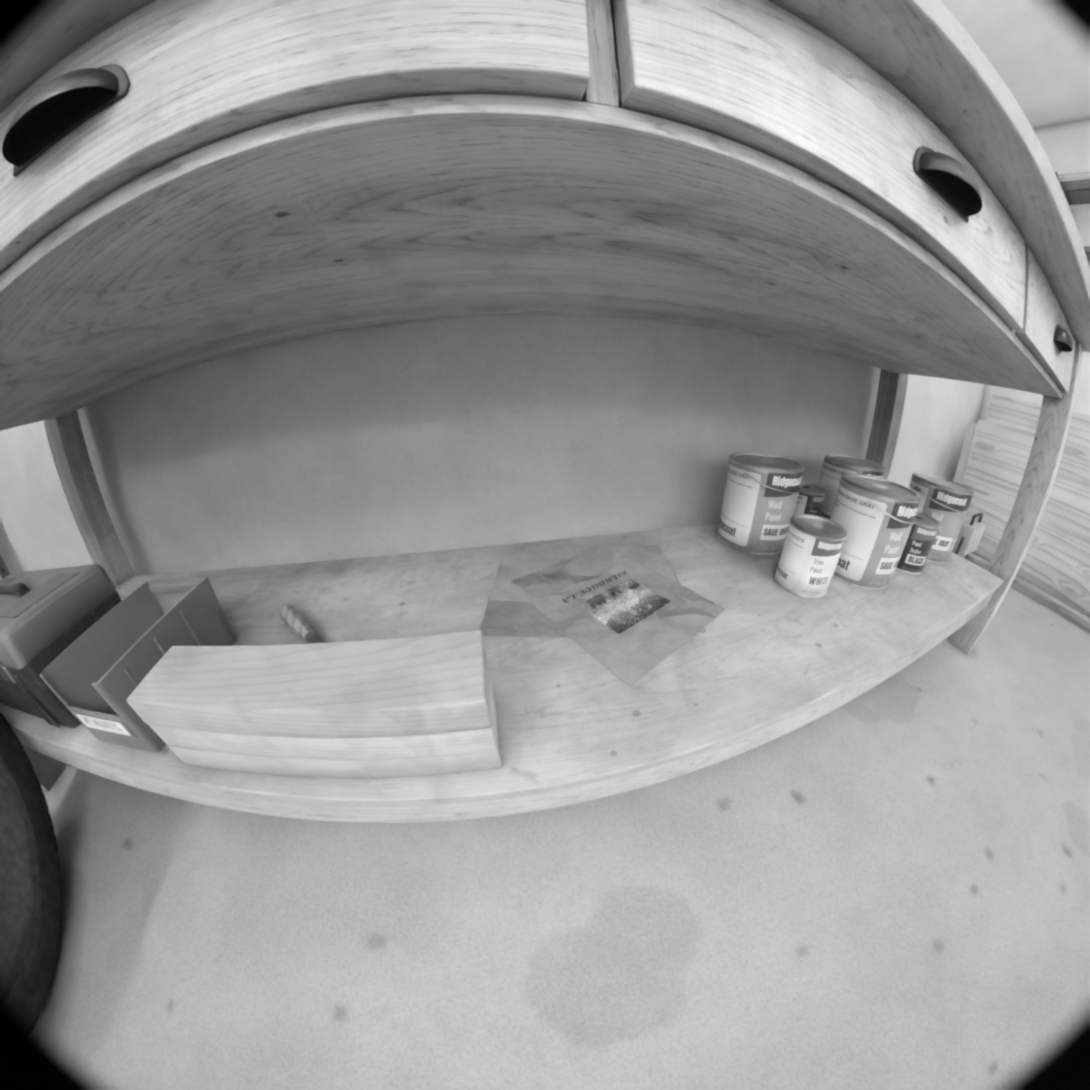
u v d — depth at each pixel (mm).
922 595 468
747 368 748
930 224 114
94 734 188
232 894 222
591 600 541
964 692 454
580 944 246
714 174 124
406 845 359
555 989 195
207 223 105
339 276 251
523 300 434
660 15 57
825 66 66
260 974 141
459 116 87
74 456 395
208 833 288
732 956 205
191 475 588
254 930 190
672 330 683
